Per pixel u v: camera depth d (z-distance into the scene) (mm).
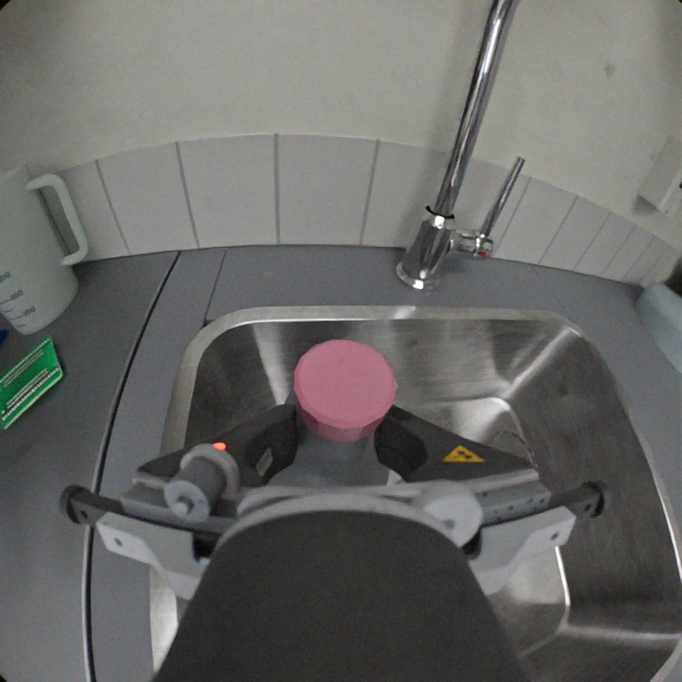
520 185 273
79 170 185
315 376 115
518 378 371
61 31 72
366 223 308
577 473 265
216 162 226
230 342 238
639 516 166
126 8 86
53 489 119
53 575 83
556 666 123
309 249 315
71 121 147
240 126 209
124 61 126
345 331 260
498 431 376
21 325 179
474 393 397
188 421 174
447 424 378
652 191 240
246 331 241
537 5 107
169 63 143
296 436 142
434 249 252
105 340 204
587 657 111
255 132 217
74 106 137
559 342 305
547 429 328
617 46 112
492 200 290
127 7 86
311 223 300
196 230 282
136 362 196
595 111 187
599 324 307
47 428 144
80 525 111
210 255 293
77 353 191
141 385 184
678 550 108
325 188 268
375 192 278
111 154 190
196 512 52
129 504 56
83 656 56
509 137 232
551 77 168
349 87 193
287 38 150
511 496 62
